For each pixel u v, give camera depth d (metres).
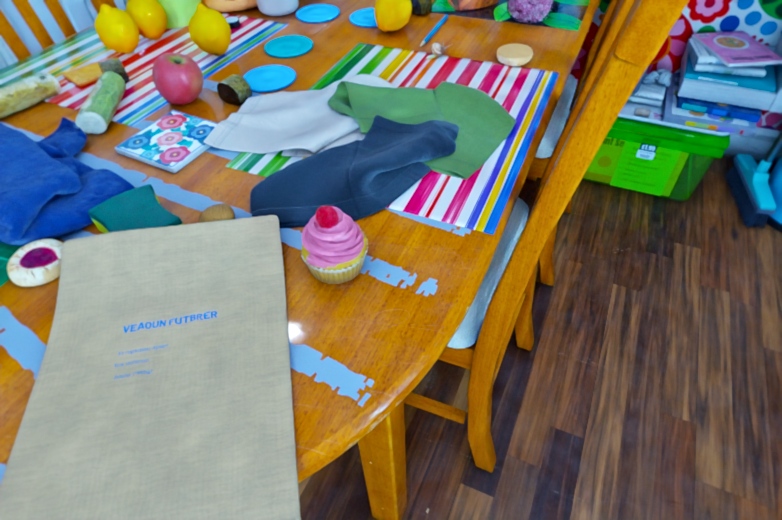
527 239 0.579
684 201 1.670
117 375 0.412
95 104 0.676
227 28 0.813
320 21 0.931
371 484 0.870
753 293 1.390
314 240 0.457
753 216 1.542
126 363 0.420
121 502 0.342
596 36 1.244
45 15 1.527
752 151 1.806
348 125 0.650
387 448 0.718
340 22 0.930
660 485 1.045
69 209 0.535
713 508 1.011
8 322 0.460
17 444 0.374
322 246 0.451
